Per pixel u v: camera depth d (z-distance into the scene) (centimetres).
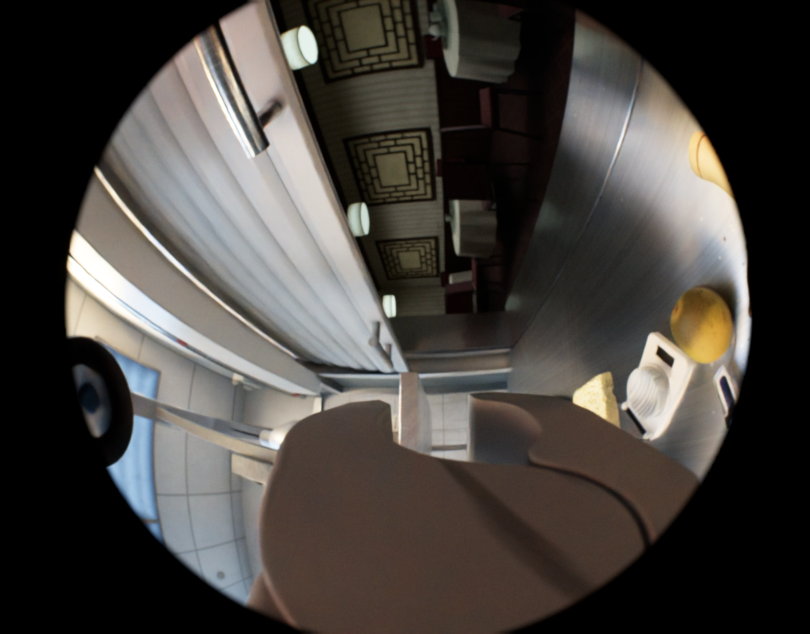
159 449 100.8
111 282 24.8
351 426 6.0
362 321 62.0
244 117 12.2
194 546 82.0
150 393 105.7
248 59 10.9
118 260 22.7
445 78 255.0
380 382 191.7
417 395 41.4
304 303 55.2
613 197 29.9
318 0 126.9
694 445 11.7
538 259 68.1
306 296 52.2
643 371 22.4
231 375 192.6
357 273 40.5
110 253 20.5
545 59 114.8
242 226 33.1
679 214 16.3
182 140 17.7
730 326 8.4
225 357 61.8
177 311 39.0
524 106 190.3
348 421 6.5
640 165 21.0
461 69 142.0
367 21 171.4
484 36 100.1
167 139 17.1
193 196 26.8
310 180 24.6
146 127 13.6
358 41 199.5
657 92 11.0
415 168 404.0
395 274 691.6
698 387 13.7
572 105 31.7
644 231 24.1
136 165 18.9
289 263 42.6
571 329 50.9
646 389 22.4
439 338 107.6
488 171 233.3
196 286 57.9
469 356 108.5
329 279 45.6
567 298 52.6
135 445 76.9
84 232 13.4
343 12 153.2
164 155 18.8
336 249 35.3
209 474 144.0
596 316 40.1
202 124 17.2
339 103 289.8
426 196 462.3
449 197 235.3
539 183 209.6
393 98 288.7
